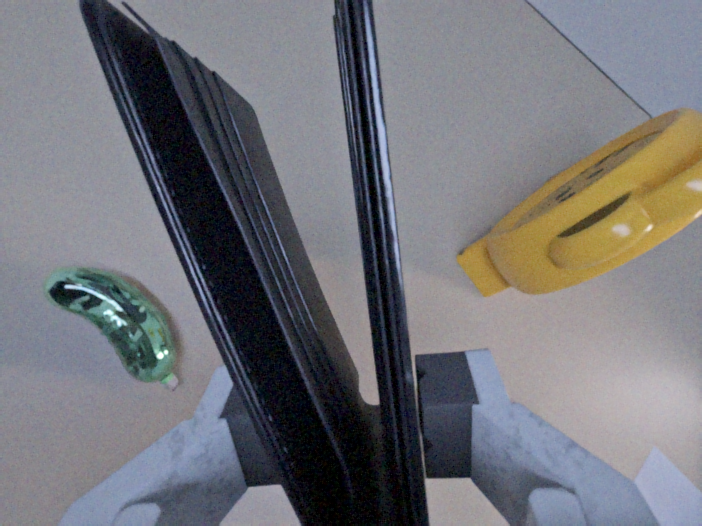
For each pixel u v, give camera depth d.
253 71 0.398
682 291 0.477
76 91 0.359
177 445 0.073
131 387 0.335
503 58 0.469
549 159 0.462
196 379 0.347
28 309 0.327
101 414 0.327
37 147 0.345
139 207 0.357
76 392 0.326
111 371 0.333
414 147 0.426
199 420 0.078
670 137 0.276
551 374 0.423
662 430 0.443
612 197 0.276
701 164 0.239
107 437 0.326
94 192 0.350
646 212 0.255
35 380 0.321
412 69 0.439
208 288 0.066
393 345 0.067
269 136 0.392
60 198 0.344
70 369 0.327
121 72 0.062
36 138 0.346
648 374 0.450
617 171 0.277
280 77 0.404
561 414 0.419
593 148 0.479
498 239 0.345
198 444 0.074
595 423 0.426
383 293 0.085
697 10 0.403
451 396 0.078
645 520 0.054
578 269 0.298
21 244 0.332
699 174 0.238
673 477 0.437
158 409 0.337
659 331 0.462
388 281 0.065
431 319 0.402
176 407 0.340
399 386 0.068
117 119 0.363
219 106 0.094
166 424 0.337
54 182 0.344
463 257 0.409
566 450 0.064
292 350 0.073
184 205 0.068
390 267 0.067
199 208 0.074
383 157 0.063
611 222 0.258
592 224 0.266
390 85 0.430
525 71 0.473
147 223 0.356
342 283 0.387
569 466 0.062
